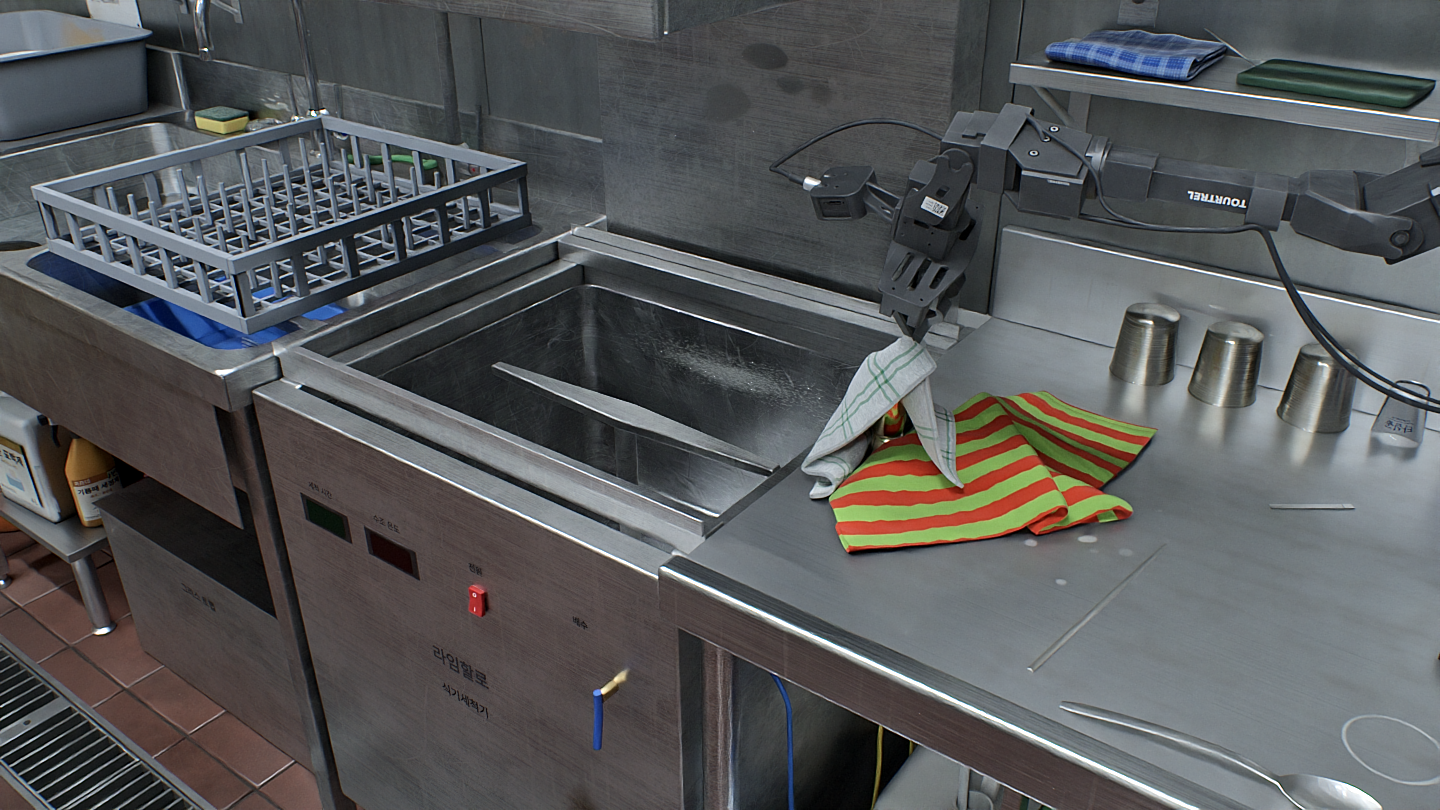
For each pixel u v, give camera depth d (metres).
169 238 1.444
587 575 1.095
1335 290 1.227
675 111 1.560
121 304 1.806
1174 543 1.025
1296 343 1.251
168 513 1.995
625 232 1.705
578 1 0.821
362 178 1.959
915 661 0.868
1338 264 1.215
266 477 1.432
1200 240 1.291
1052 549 1.018
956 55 1.294
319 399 1.337
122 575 2.086
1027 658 0.891
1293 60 1.165
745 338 1.578
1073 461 1.133
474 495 1.159
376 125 2.074
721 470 1.709
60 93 2.251
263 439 1.387
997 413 1.144
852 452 1.121
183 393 1.418
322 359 1.363
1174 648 0.900
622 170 1.660
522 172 1.723
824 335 1.501
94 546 2.146
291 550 1.460
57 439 2.098
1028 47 1.323
